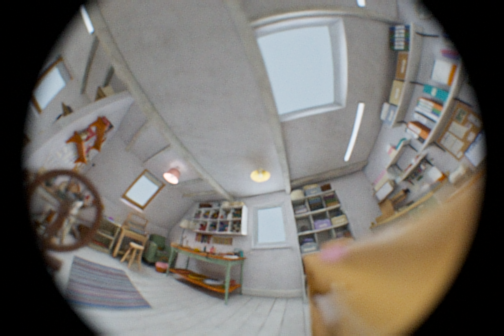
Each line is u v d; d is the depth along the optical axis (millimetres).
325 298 250
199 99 1087
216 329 320
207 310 580
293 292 1002
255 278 1352
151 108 1024
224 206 2493
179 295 723
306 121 1290
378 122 1121
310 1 313
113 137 1213
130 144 1378
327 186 1868
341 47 620
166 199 2488
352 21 339
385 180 1164
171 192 2576
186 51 678
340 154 1684
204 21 486
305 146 1591
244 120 1313
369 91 841
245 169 1996
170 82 886
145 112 971
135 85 748
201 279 1211
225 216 2298
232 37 638
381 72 612
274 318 515
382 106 922
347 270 123
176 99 1048
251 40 592
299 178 2188
